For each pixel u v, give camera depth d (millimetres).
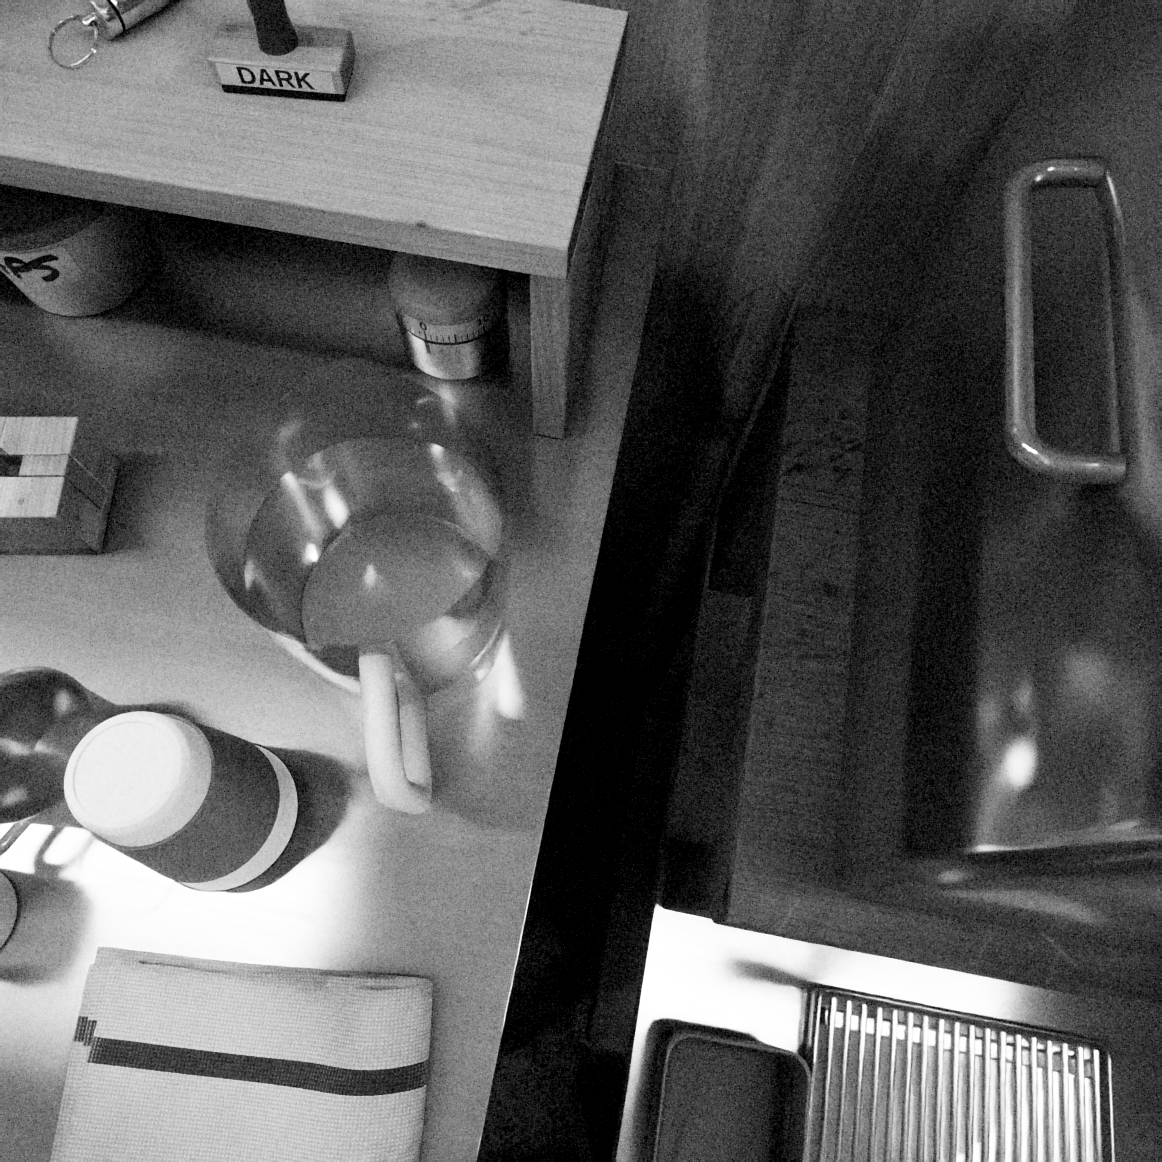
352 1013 336
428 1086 344
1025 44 340
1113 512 197
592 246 404
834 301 496
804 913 375
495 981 360
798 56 463
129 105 331
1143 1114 578
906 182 411
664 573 1179
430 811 385
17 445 396
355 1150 318
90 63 339
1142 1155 569
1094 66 248
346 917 367
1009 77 354
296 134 328
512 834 383
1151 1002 366
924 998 600
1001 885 228
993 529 259
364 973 357
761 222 576
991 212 309
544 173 325
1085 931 297
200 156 322
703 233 596
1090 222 233
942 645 281
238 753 326
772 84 481
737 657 691
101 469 425
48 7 350
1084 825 185
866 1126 567
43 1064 342
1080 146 248
